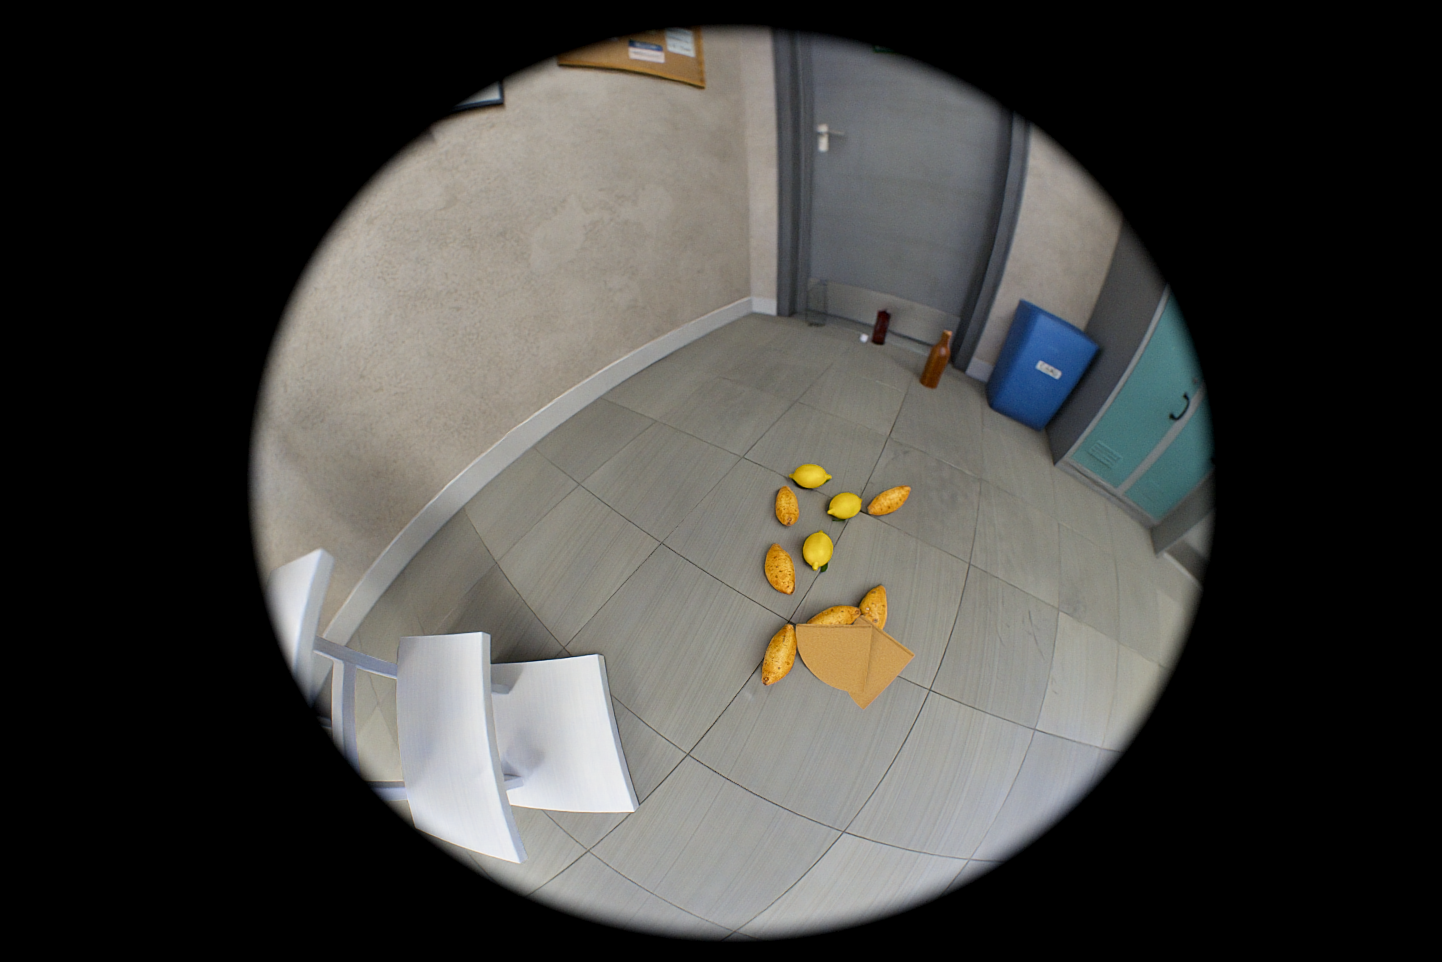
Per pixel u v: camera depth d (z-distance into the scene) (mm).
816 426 845
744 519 656
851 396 941
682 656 474
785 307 1393
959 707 355
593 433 877
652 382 1046
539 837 205
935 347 871
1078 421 595
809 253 1232
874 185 796
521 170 363
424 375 484
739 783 321
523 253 533
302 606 57
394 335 369
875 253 1056
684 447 811
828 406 906
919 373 1055
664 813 281
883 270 1098
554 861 172
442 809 94
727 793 309
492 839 91
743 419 877
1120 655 281
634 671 454
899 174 697
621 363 1018
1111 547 479
